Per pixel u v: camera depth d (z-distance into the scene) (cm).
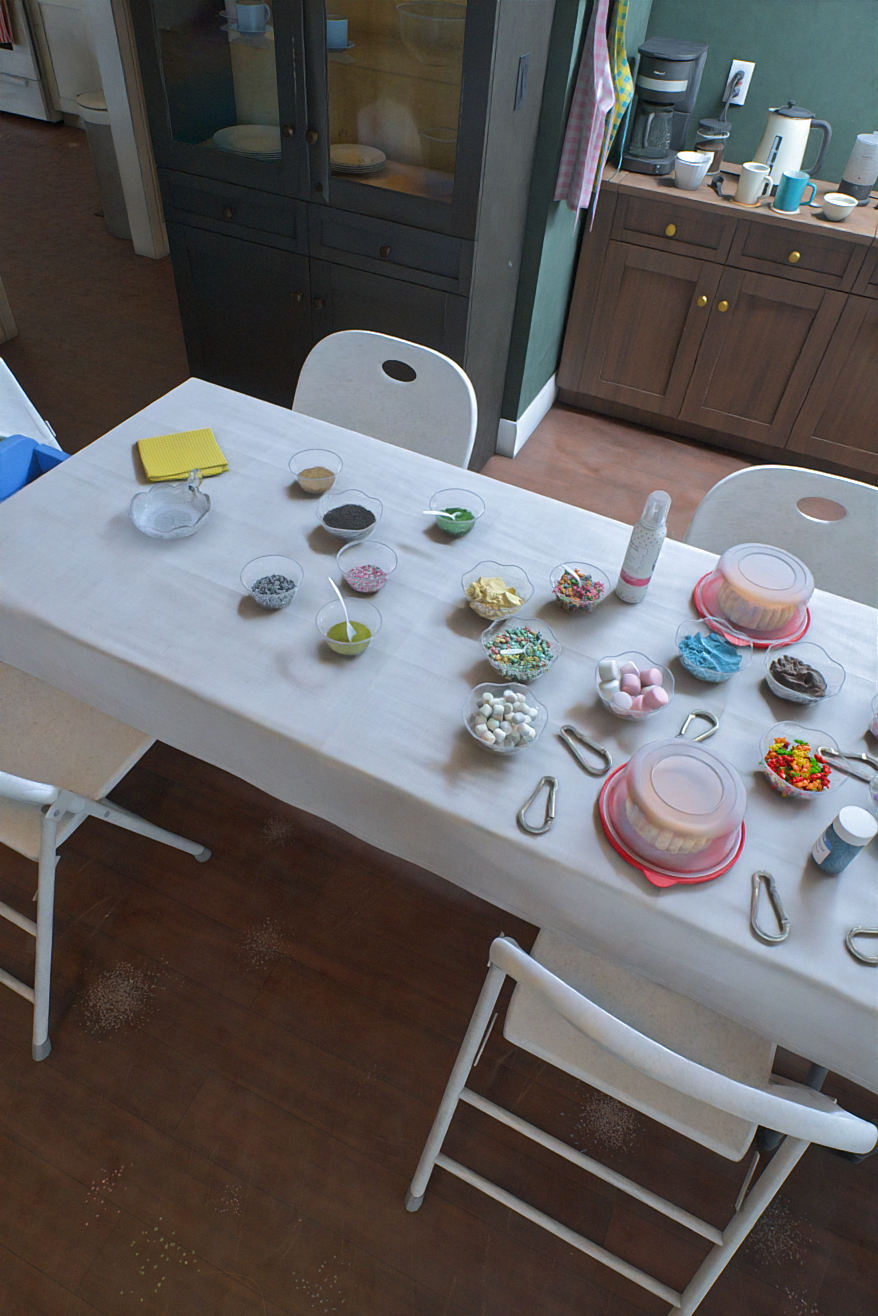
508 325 272.1
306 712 125.9
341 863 191.1
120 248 417.6
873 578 163.6
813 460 311.0
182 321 280.7
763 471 162.1
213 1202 144.9
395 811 121.2
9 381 196.8
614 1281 140.6
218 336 279.4
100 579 143.2
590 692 132.0
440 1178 149.4
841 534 163.6
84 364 337.7
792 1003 106.1
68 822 145.6
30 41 505.7
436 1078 160.8
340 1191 147.2
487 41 189.5
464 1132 154.7
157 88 230.5
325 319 256.2
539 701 130.1
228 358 283.7
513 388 291.5
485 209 219.1
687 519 289.4
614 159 286.2
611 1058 124.6
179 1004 167.5
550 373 321.2
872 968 103.3
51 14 495.0
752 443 316.7
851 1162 154.7
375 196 224.2
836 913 108.1
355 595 144.2
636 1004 130.2
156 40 222.2
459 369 182.7
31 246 413.0
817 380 285.4
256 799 201.5
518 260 258.3
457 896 187.1
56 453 193.5
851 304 266.1
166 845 191.6
